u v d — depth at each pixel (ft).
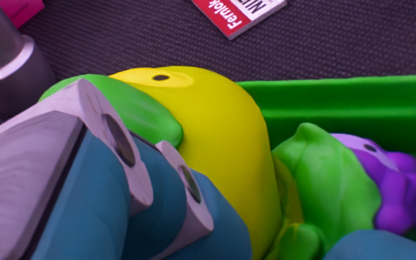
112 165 0.308
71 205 0.250
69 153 0.282
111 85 0.537
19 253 0.204
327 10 1.117
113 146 0.333
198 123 0.559
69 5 1.415
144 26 1.271
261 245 0.581
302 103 0.783
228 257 0.470
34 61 1.215
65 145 0.284
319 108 0.777
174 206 0.402
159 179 0.384
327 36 1.076
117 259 0.270
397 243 0.496
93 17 1.353
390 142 0.754
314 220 0.627
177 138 0.534
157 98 0.566
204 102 0.573
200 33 1.197
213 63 1.133
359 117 0.756
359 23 1.069
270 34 1.129
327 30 1.085
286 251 0.614
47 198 0.240
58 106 0.330
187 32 1.212
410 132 0.739
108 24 1.318
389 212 0.617
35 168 0.256
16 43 1.202
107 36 1.293
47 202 0.238
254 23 1.157
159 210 0.383
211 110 0.570
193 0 1.252
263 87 0.795
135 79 0.594
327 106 0.772
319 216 0.625
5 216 0.218
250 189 0.560
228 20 1.177
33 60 1.214
